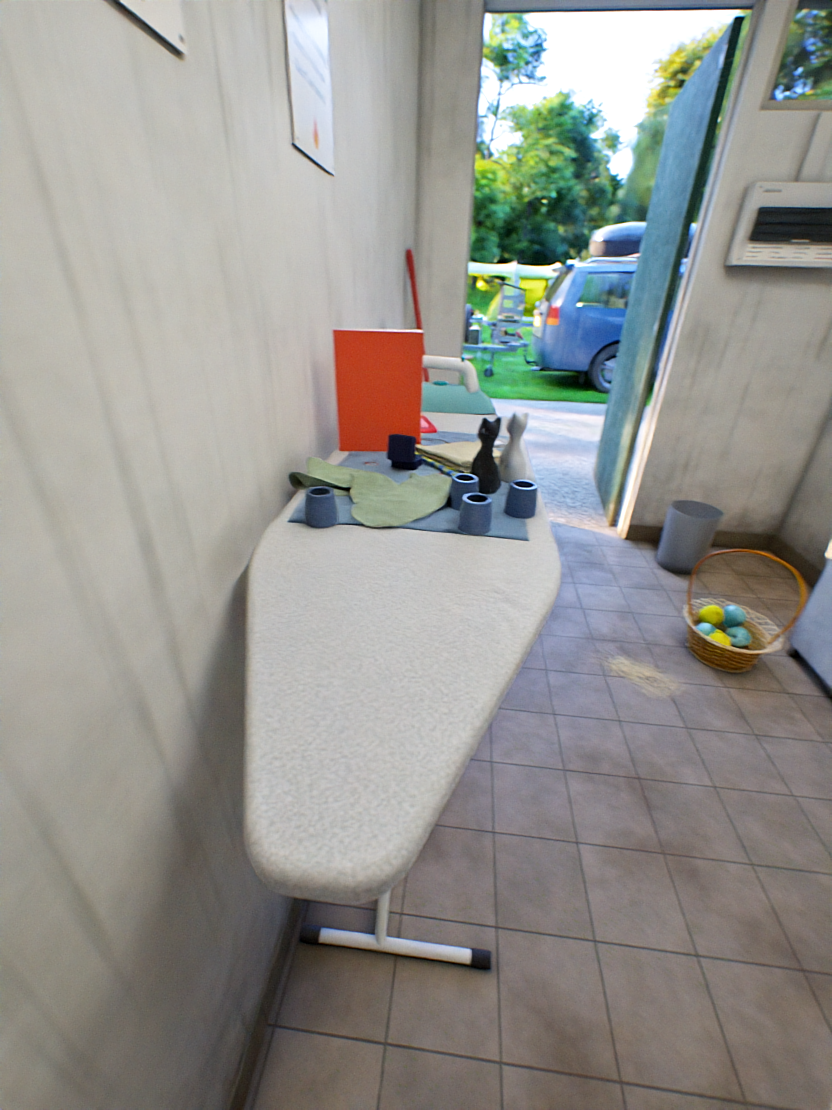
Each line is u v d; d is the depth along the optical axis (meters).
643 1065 0.819
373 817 0.285
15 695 0.310
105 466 0.372
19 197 0.286
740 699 1.573
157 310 0.419
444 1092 0.786
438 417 1.175
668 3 1.669
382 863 0.264
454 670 0.397
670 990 0.909
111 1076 0.437
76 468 0.344
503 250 49.719
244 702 0.663
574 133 43.959
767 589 2.173
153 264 0.409
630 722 1.476
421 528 0.626
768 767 1.347
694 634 1.724
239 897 0.699
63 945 0.367
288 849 0.267
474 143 1.884
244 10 0.523
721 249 1.928
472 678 0.389
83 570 0.358
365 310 1.208
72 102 0.318
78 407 0.342
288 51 0.631
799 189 1.746
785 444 2.258
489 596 0.494
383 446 0.909
